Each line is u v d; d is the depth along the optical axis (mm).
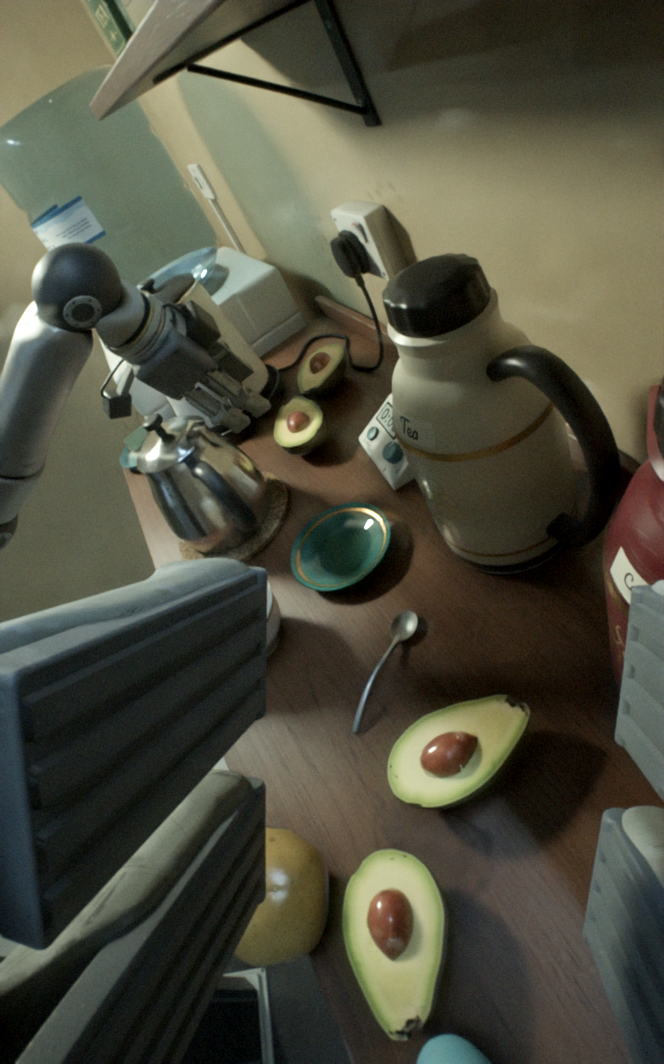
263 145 768
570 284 423
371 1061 294
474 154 414
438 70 378
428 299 345
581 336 454
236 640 63
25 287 1307
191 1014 51
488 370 365
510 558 471
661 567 240
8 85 1071
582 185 342
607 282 384
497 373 356
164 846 57
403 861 338
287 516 675
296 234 916
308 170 701
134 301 464
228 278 1001
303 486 699
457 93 379
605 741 367
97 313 430
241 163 903
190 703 53
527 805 362
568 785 359
